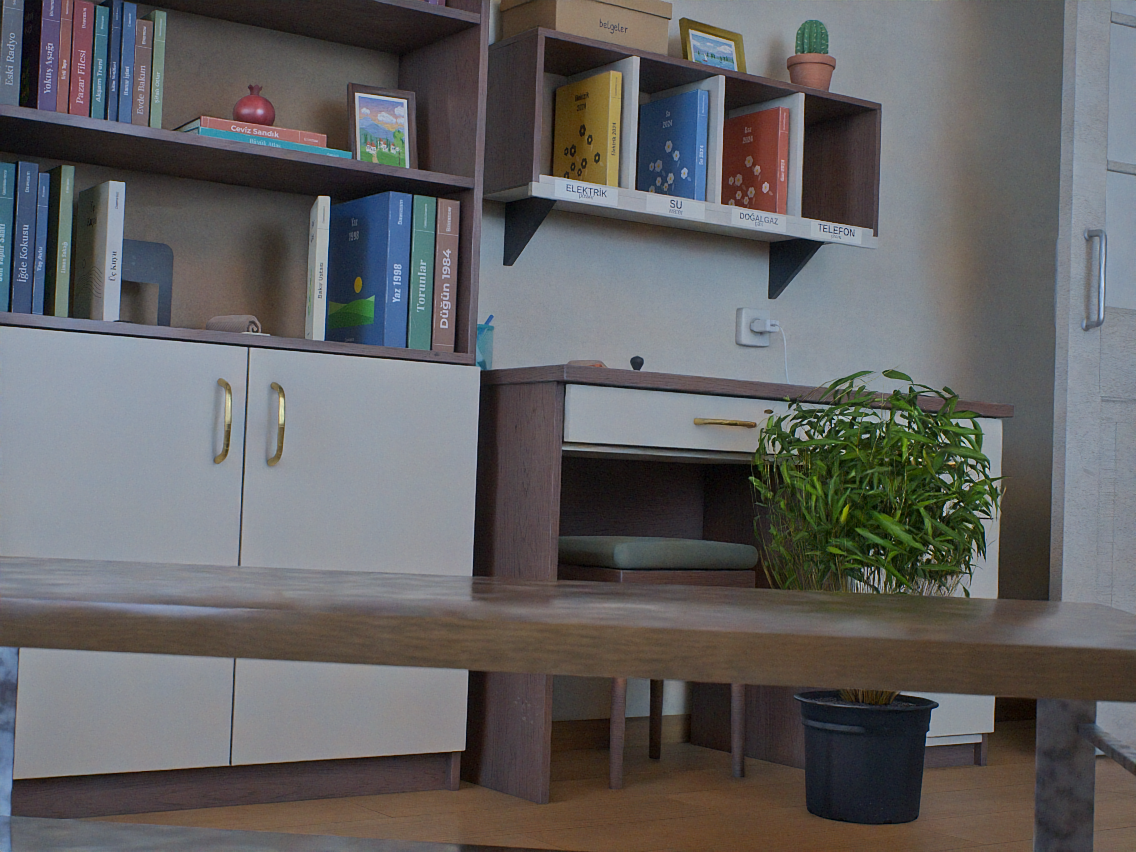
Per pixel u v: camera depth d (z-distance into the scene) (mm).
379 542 2946
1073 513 3727
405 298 3036
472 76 3112
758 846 2659
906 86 4179
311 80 3239
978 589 3553
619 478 3613
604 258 3655
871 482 2927
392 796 2972
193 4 3043
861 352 4084
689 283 3787
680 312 3771
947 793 3219
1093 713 1729
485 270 3484
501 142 3365
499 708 3070
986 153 4340
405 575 1770
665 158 3605
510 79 3350
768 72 3925
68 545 2638
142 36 2867
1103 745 1590
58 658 2627
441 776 3056
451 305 3089
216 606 1233
